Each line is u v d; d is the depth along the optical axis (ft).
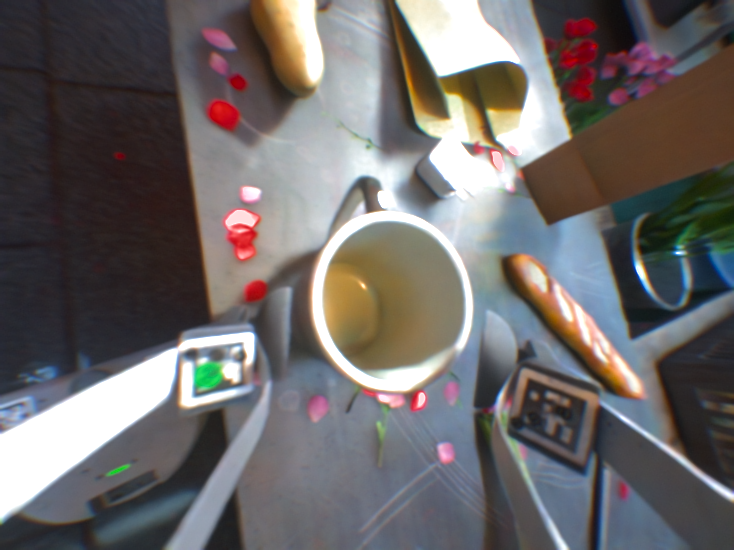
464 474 0.781
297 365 0.656
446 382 0.811
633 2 7.129
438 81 0.838
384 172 0.858
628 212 3.154
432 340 0.471
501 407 0.245
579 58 1.501
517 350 0.339
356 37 0.911
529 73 1.291
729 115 0.689
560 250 1.143
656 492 0.169
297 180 0.739
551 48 1.596
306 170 0.755
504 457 0.172
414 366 0.434
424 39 0.878
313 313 0.334
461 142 1.021
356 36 0.911
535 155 1.193
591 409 0.219
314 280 0.341
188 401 0.235
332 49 0.863
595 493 0.960
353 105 0.857
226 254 0.638
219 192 0.656
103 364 1.991
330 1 0.784
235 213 0.653
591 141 0.914
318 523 0.615
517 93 1.020
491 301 0.939
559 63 1.522
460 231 0.940
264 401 0.195
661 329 1.478
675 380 1.319
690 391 1.283
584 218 1.257
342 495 0.644
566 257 1.151
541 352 0.289
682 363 1.304
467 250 0.937
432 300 0.514
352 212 0.618
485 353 0.306
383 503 0.678
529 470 0.875
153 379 0.211
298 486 0.612
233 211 0.651
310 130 0.782
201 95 0.679
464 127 1.034
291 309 0.557
